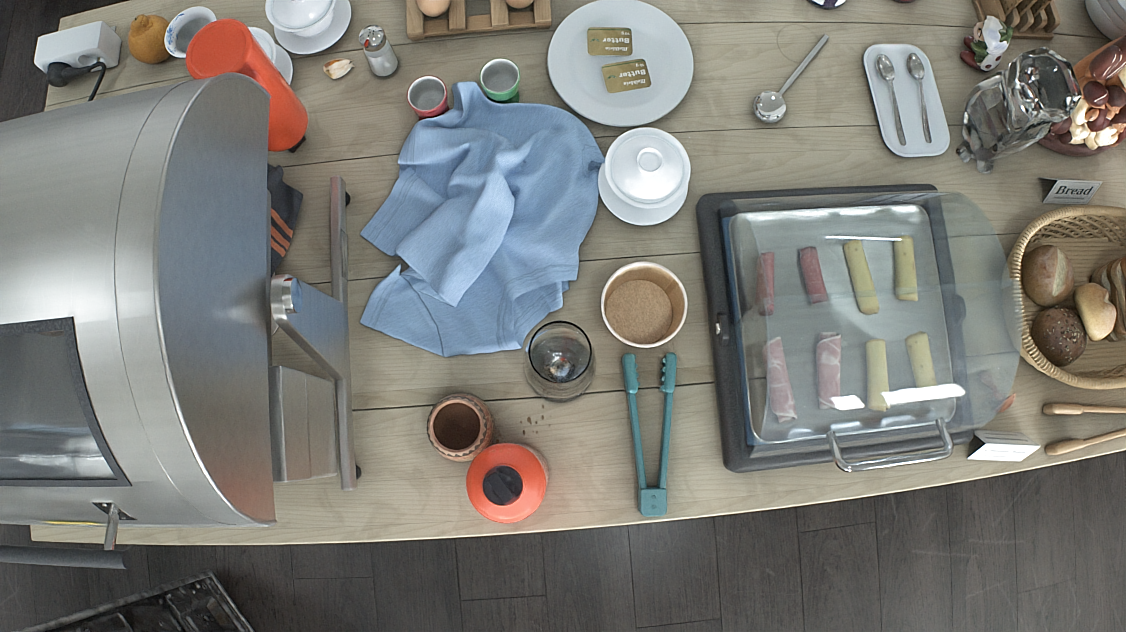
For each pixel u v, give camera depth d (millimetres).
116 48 950
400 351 899
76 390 477
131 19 973
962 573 1604
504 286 889
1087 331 844
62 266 469
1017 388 892
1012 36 962
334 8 932
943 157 939
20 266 469
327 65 948
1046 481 1635
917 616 1589
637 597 1602
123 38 968
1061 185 896
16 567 1595
